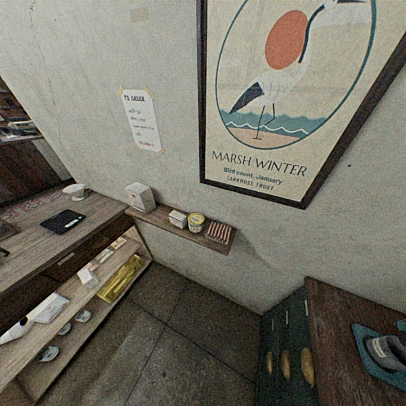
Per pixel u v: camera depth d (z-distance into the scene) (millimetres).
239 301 1223
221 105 374
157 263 1552
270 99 325
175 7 305
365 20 220
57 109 685
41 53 526
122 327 1116
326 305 555
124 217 986
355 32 230
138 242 1316
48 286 680
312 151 351
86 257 814
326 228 468
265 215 542
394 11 207
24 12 457
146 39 362
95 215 883
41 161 2433
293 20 248
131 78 440
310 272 628
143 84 435
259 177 451
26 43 527
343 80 264
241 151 425
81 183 1118
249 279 906
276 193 459
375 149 307
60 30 443
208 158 487
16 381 839
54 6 407
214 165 494
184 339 1075
